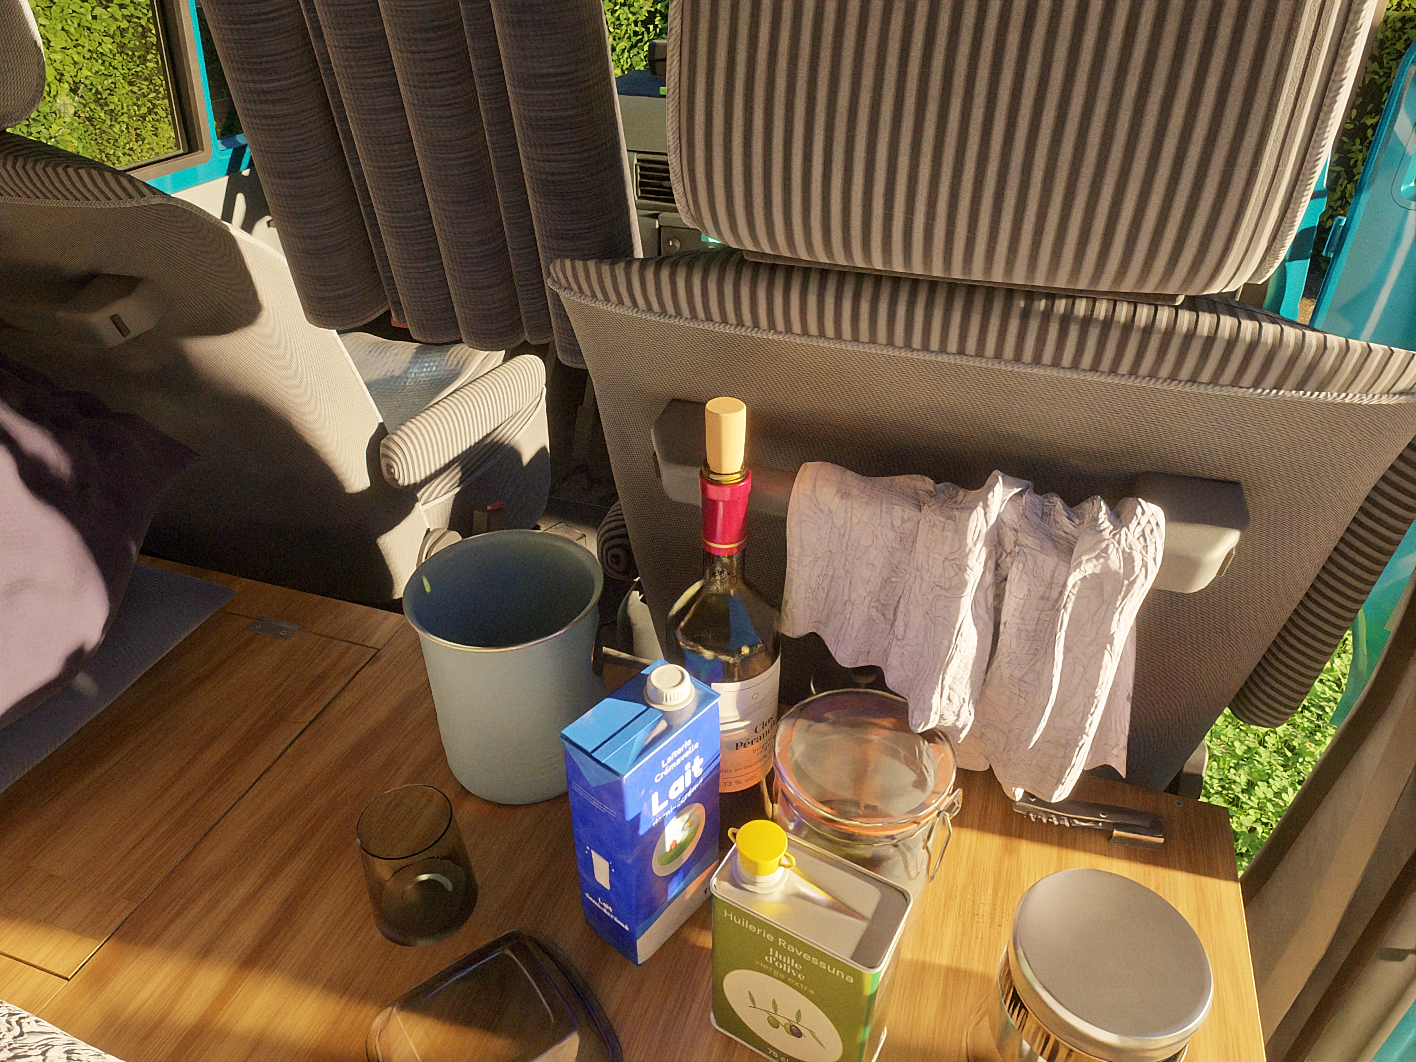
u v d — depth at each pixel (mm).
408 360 1529
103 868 711
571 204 661
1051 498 563
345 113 698
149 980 637
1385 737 767
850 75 414
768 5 415
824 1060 560
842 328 530
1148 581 537
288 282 916
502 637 824
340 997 627
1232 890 694
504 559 781
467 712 701
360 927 670
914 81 407
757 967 547
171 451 875
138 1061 593
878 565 591
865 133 422
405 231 725
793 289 522
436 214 706
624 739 558
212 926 671
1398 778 666
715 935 554
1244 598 643
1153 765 833
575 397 2296
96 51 5641
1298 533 592
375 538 1146
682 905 657
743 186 456
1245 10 364
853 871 545
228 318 891
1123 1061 482
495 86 648
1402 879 674
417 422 1096
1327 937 757
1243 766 2053
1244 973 641
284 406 974
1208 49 371
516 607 811
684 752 577
